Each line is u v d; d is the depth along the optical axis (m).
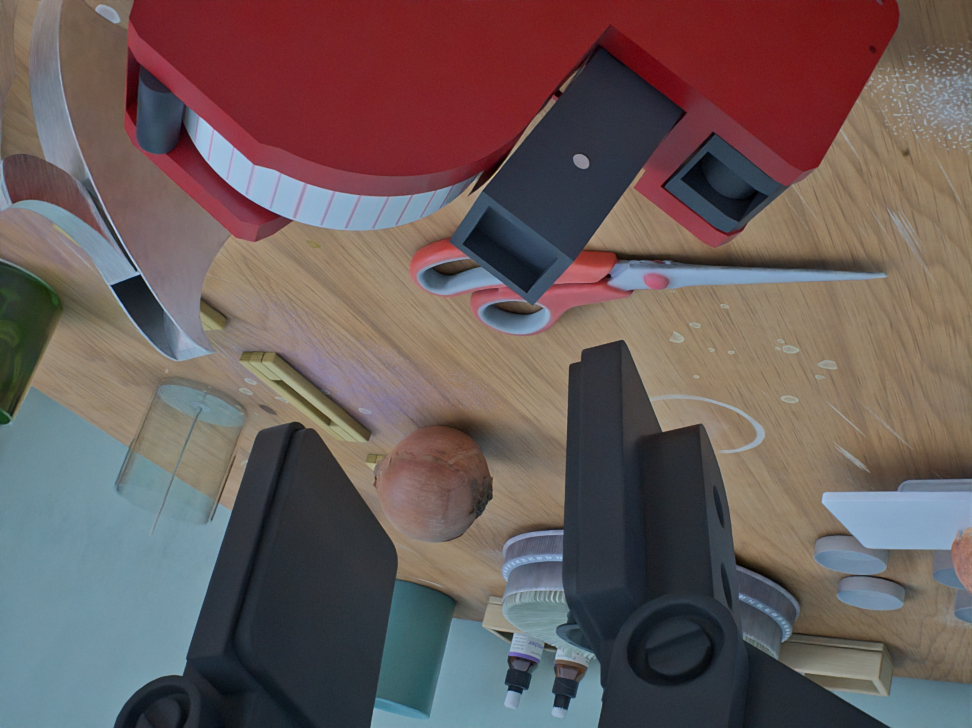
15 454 1.878
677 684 0.099
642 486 0.124
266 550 0.131
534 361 0.585
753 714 0.097
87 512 1.708
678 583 0.112
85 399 0.877
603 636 0.110
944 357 0.468
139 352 0.739
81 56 0.362
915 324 0.451
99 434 1.790
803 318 0.472
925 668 0.957
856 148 0.362
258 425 0.812
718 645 0.100
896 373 0.492
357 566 0.150
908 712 1.005
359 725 0.139
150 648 1.502
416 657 1.127
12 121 0.496
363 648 0.146
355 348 0.633
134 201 0.371
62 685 1.547
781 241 0.425
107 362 0.777
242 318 0.637
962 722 0.975
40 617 1.641
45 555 1.707
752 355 0.514
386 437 0.759
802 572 0.790
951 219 0.381
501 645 1.253
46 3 0.370
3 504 1.825
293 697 0.126
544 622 0.921
